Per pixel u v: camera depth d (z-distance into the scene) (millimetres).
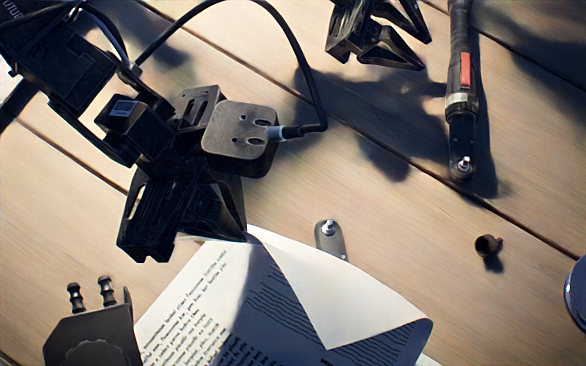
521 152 1161
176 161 772
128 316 862
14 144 1099
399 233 1082
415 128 1167
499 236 1092
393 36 1112
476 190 1125
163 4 1240
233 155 725
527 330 1026
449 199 1114
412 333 954
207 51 1204
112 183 1087
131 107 757
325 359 958
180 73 1180
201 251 1045
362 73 1207
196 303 1009
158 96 761
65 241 1035
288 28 732
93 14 752
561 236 1099
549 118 1195
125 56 776
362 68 1212
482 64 1234
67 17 1182
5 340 962
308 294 839
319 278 866
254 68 1198
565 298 1048
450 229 1091
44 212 1053
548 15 1294
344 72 1206
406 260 1063
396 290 1041
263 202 1089
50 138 1109
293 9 1256
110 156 763
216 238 858
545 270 1071
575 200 1129
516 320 1032
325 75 1200
